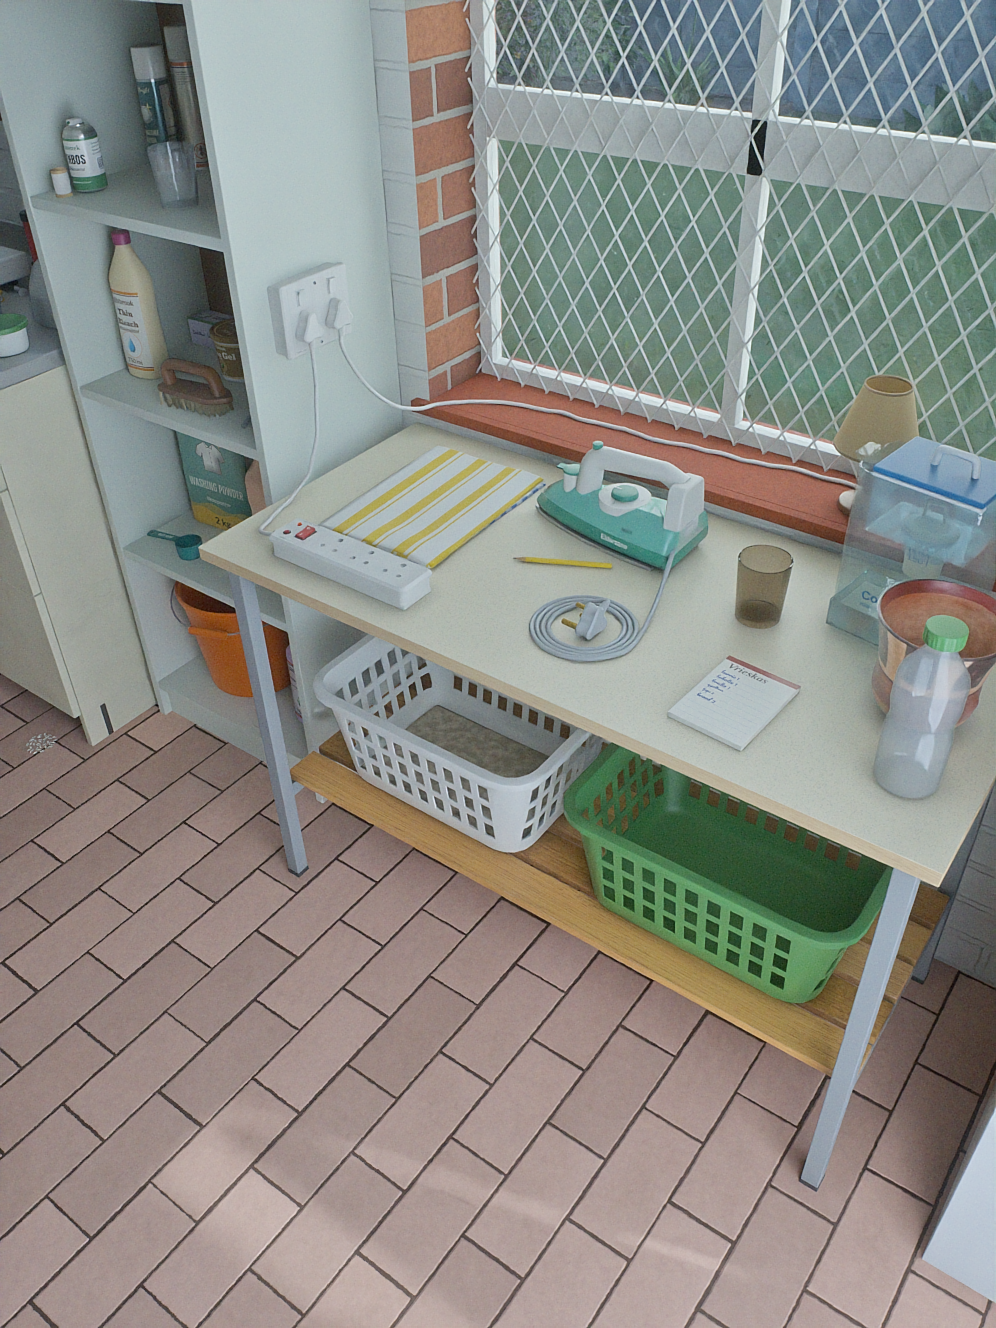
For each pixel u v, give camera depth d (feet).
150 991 6.454
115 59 6.254
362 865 7.205
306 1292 5.092
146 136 6.375
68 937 6.782
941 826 3.973
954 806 4.051
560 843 6.231
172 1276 5.159
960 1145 5.580
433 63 5.689
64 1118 5.816
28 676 8.106
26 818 7.614
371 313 6.320
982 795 4.093
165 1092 5.930
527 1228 5.309
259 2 4.971
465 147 6.125
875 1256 5.156
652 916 5.785
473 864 6.121
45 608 7.429
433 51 5.658
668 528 5.238
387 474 6.219
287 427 6.094
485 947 6.658
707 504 5.834
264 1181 5.524
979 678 4.106
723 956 5.389
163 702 8.404
